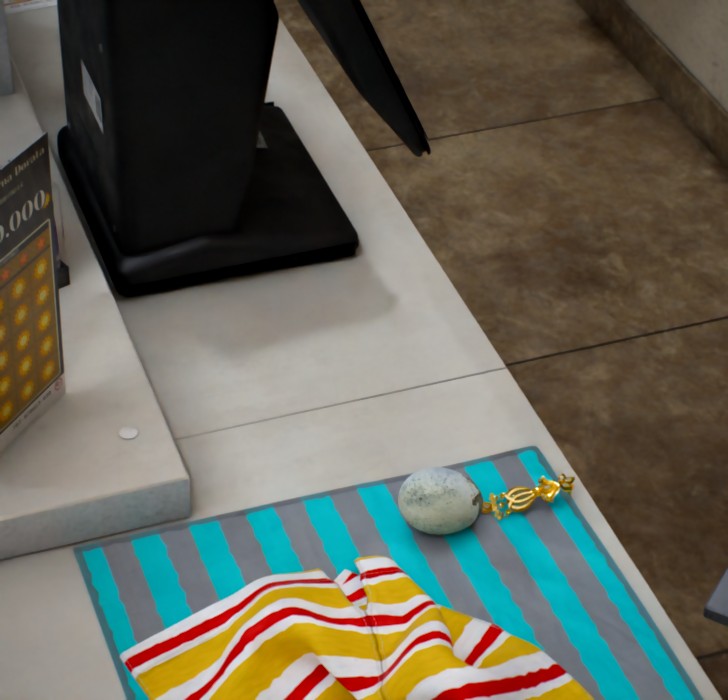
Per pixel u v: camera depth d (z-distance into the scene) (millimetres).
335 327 1322
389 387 1274
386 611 1090
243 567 1141
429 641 1037
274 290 1354
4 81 1474
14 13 1651
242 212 1338
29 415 1175
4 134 1439
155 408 1199
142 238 1317
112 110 1257
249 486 1196
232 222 1336
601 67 3574
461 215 3191
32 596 1120
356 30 1187
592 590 1132
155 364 1287
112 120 1263
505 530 1170
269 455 1219
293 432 1237
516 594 1128
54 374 1187
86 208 1389
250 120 1288
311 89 1565
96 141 1332
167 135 1272
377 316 1333
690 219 3196
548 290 3035
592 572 1143
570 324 2969
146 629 1101
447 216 3188
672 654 1094
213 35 1237
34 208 1096
